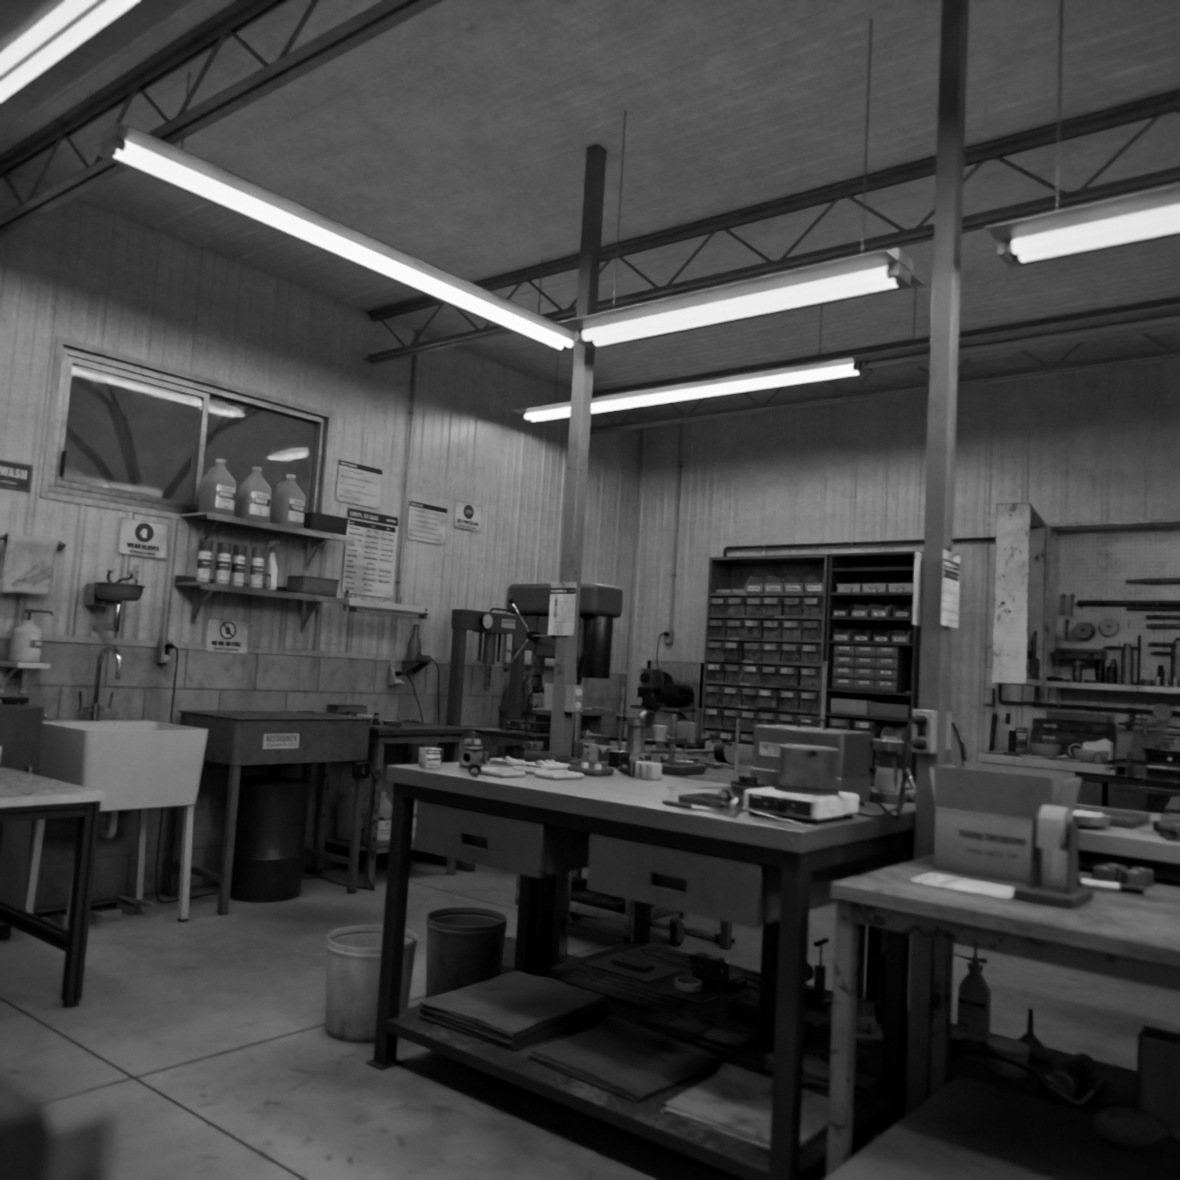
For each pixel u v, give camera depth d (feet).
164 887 16.795
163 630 16.801
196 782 15.136
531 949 11.795
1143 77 11.128
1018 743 19.000
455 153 13.655
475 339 18.363
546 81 11.868
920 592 9.289
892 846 8.852
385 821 18.373
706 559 25.505
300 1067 9.998
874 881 7.449
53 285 15.471
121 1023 10.878
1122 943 6.117
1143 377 19.665
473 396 22.389
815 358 21.260
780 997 7.532
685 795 8.746
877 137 12.659
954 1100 8.218
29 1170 1.992
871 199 14.278
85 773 13.903
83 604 15.818
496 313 15.956
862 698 22.484
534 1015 10.018
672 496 26.340
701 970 11.938
